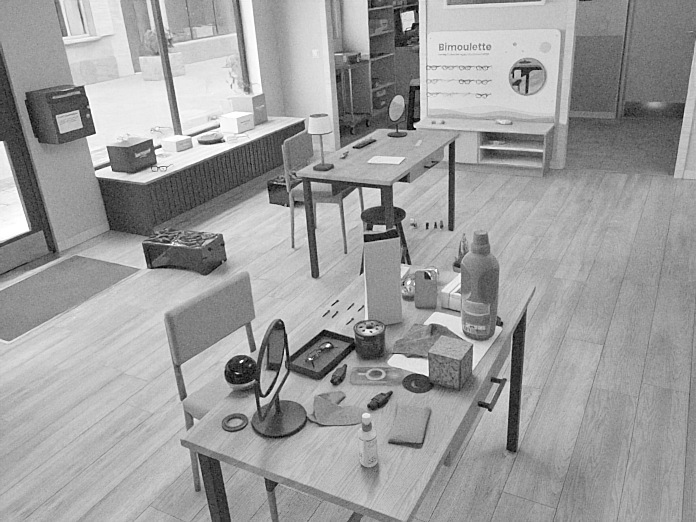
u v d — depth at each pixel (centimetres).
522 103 592.0
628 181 556.2
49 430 286.3
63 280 436.9
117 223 518.6
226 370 176.6
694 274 386.1
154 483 251.1
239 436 161.2
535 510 226.4
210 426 165.7
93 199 508.8
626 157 624.3
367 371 182.3
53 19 454.5
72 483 254.1
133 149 507.9
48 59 455.6
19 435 284.4
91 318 383.7
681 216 473.5
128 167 510.5
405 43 887.5
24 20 435.3
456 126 595.8
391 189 361.7
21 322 383.6
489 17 579.1
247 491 243.9
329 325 210.2
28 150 455.5
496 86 597.4
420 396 171.7
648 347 316.8
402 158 393.5
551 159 603.2
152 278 431.7
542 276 396.7
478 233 183.5
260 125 652.3
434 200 542.7
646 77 752.0
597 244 436.3
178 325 214.5
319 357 192.0
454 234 469.5
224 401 175.3
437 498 234.5
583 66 775.5
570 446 255.3
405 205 535.6
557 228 467.4
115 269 448.7
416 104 934.6
